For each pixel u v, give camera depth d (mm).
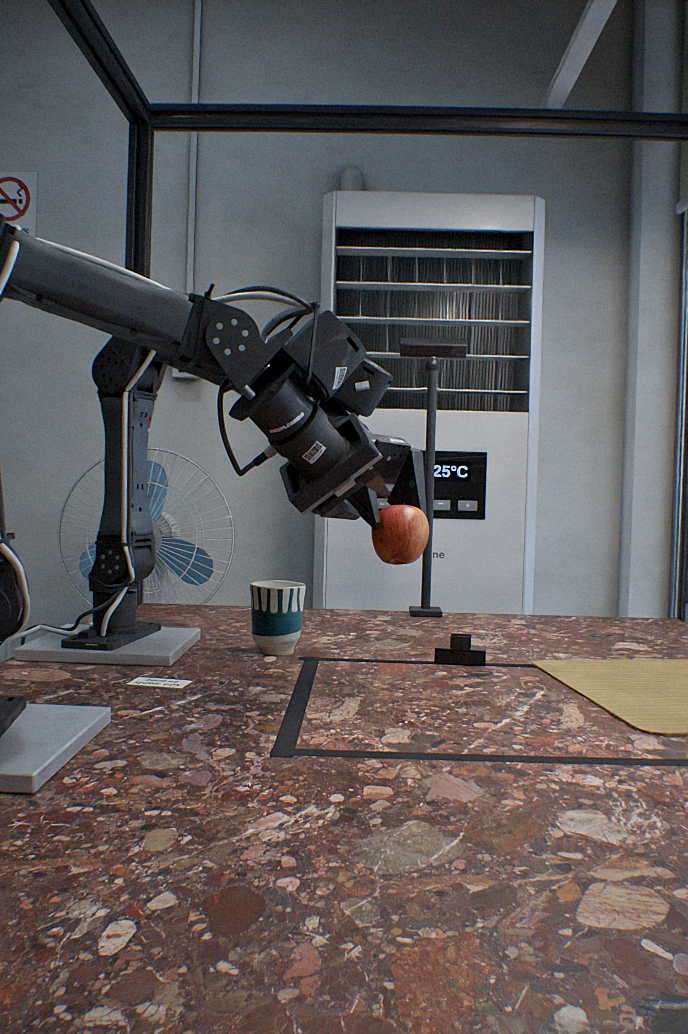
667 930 499
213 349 813
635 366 2194
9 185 2298
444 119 1682
